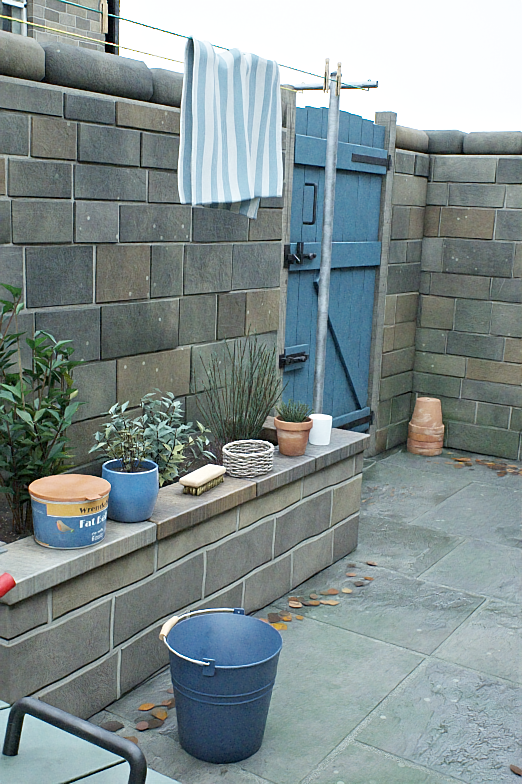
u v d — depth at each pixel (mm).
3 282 2536
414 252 4882
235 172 2471
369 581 3180
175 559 2475
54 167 2629
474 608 2999
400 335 4879
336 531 3299
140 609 2374
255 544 2825
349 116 4137
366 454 4771
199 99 2312
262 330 3698
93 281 2842
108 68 2757
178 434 2979
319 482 3131
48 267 2670
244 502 2735
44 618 2074
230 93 2425
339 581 3168
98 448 2804
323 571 3250
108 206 2838
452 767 2129
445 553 3476
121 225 2910
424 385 5067
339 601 3006
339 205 4170
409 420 5149
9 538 2411
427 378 5051
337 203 4151
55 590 2092
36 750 708
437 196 4872
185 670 2059
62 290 2730
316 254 4010
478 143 4719
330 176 3222
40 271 2645
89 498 2113
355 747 2191
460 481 4427
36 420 2285
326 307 3316
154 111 2960
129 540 2263
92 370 2881
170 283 3159
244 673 2037
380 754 2172
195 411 3384
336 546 3317
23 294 2604
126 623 2333
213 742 2087
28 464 2352
